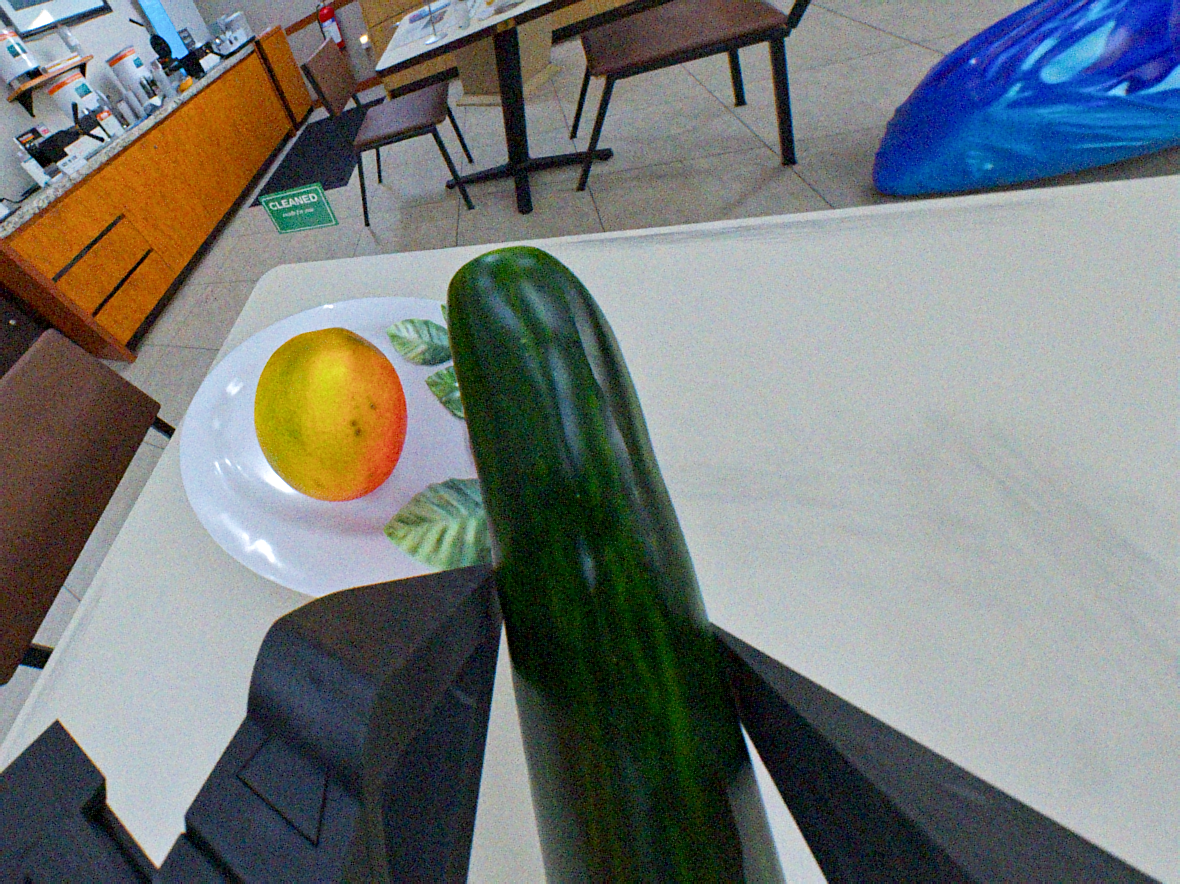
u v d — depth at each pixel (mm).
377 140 1551
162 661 262
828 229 271
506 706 182
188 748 223
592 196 1337
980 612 147
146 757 229
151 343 1982
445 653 66
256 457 338
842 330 227
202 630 265
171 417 1490
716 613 174
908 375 202
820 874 127
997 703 134
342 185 2325
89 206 1813
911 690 143
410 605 71
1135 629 133
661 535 66
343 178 2385
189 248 2326
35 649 498
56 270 1657
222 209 2620
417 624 65
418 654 59
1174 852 110
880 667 148
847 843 50
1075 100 672
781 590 171
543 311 77
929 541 163
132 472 1369
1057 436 168
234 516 292
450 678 66
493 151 1842
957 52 761
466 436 271
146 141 2133
